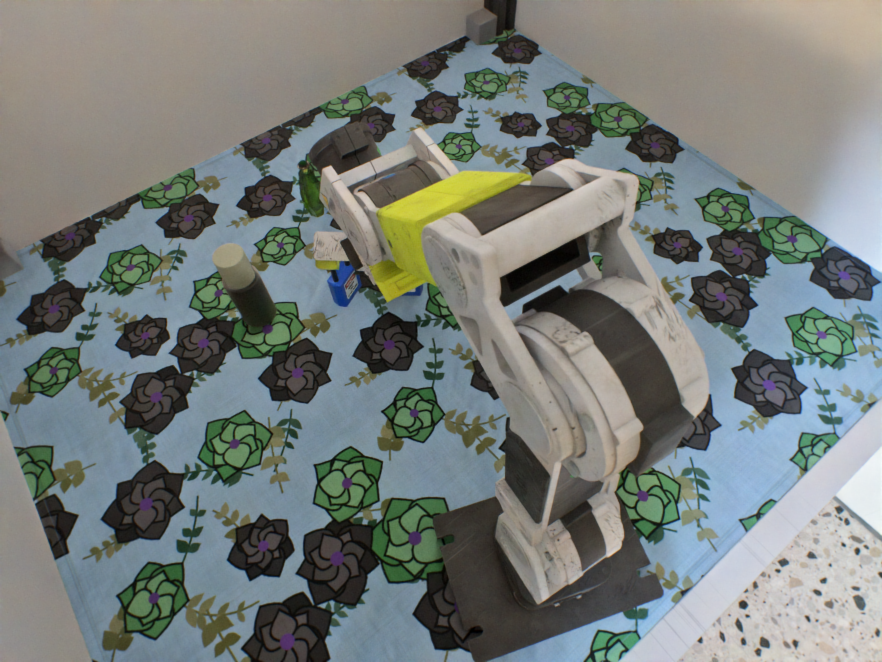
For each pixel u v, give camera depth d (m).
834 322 0.644
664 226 0.726
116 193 0.767
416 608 0.503
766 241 0.708
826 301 0.659
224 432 0.596
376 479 0.565
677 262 0.695
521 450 0.307
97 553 0.536
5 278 0.713
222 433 0.596
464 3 0.911
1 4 0.557
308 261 0.713
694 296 0.668
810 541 1.185
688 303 0.663
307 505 0.554
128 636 0.498
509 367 0.251
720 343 0.634
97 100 0.671
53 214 0.733
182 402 0.616
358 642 0.491
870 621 1.106
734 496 0.546
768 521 0.536
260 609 0.507
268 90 0.802
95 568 0.529
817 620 1.109
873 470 1.103
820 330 0.639
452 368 0.628
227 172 0.802
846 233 0.686
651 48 0.768
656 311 0.229
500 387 0.262
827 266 0.685
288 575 0.521
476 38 0.936
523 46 0.938
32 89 0.623
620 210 0.234
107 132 0.704
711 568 0.516
